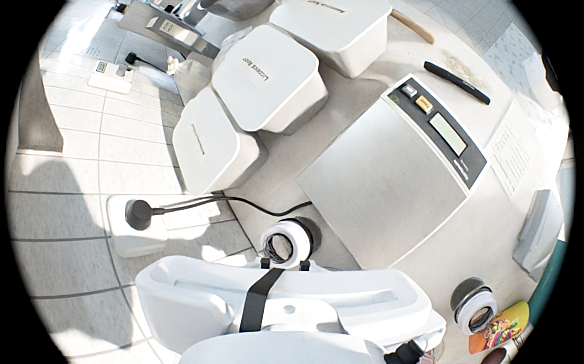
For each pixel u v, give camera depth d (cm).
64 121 15.1
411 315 7.4
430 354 13.8
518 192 14.9
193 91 50.9
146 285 7.2
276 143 36.2
